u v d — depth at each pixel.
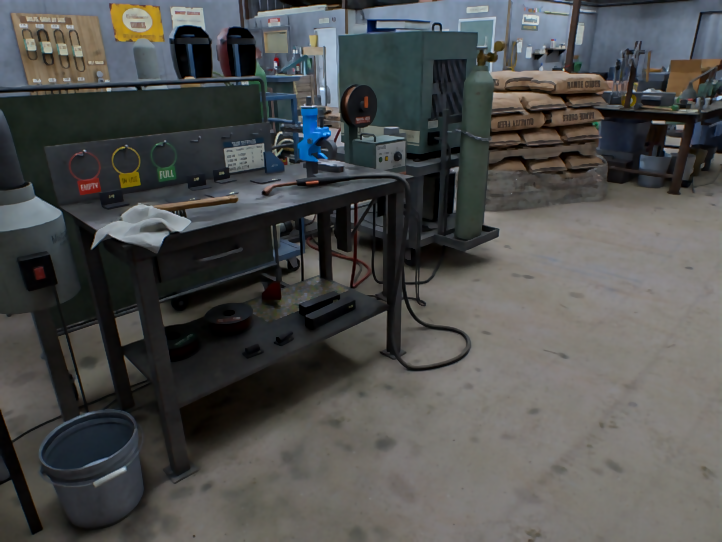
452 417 2.024
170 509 1.627
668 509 1.604
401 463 1.799
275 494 1.678
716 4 11.235
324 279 2.631
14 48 5.358
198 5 6.531
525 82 4.832
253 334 2.120
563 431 1.941
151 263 1.473
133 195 1.889
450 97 3.565
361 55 3.327
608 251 3.695
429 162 3.229
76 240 2.136
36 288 1.505
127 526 1.570
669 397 2.124
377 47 3.211
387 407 2.086
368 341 2.570
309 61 12.364
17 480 1.468
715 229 4.123
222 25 6.818
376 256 3.659
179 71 2.855
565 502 1.634
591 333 2.617
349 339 2.591
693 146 6.128
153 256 1.472
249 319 2.180
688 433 1.922
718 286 3.122
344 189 1.935
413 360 2.405
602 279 3.239
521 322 2.733
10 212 1.473
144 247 1.397
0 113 1.454
